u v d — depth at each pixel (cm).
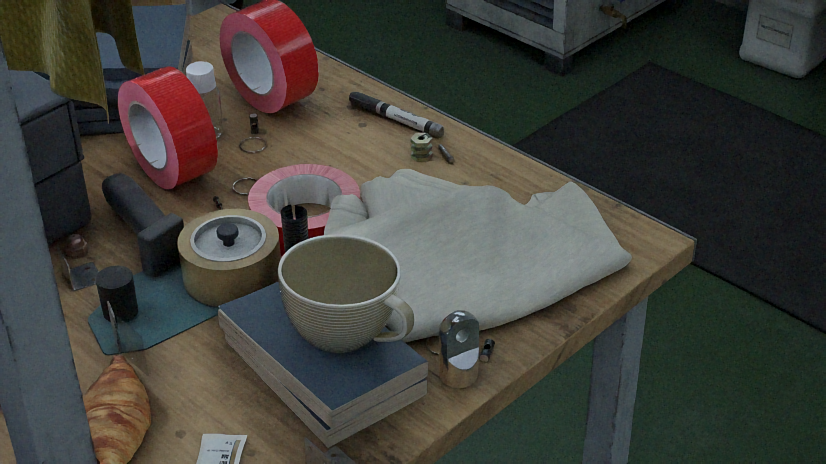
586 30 329.6
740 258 270.5
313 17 357.6
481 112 318.2
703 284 265.6
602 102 319.2
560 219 140.9
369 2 364.0
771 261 269.6
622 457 158.8
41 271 79.9
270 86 161.5
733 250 272.7
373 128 158.4
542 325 129.7
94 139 157.3
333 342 117.6
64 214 139.4
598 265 133.1
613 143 305.0
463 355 121.6
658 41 344.6
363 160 153.0
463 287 129.3
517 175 150.2
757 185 290.9
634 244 139.8
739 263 269.3
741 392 241.0
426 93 325.5
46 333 82.3
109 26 100.9
